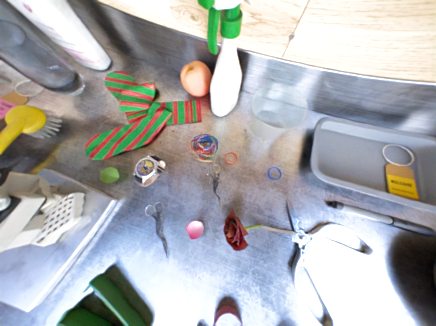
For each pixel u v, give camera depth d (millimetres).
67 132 336
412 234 277
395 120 325
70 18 314
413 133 312
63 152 321
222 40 213
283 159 319
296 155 323
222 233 271
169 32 310
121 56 414
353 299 246
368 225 279
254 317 235
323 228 266
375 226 279
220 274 251
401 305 247
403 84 264
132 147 324
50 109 355
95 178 303
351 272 256
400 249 269
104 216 270
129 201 289
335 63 253
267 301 241
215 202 289
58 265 244
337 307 242
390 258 264
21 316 241
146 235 270
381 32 212
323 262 259
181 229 273
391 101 292
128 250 262
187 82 314
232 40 208
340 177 305
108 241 267
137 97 351
